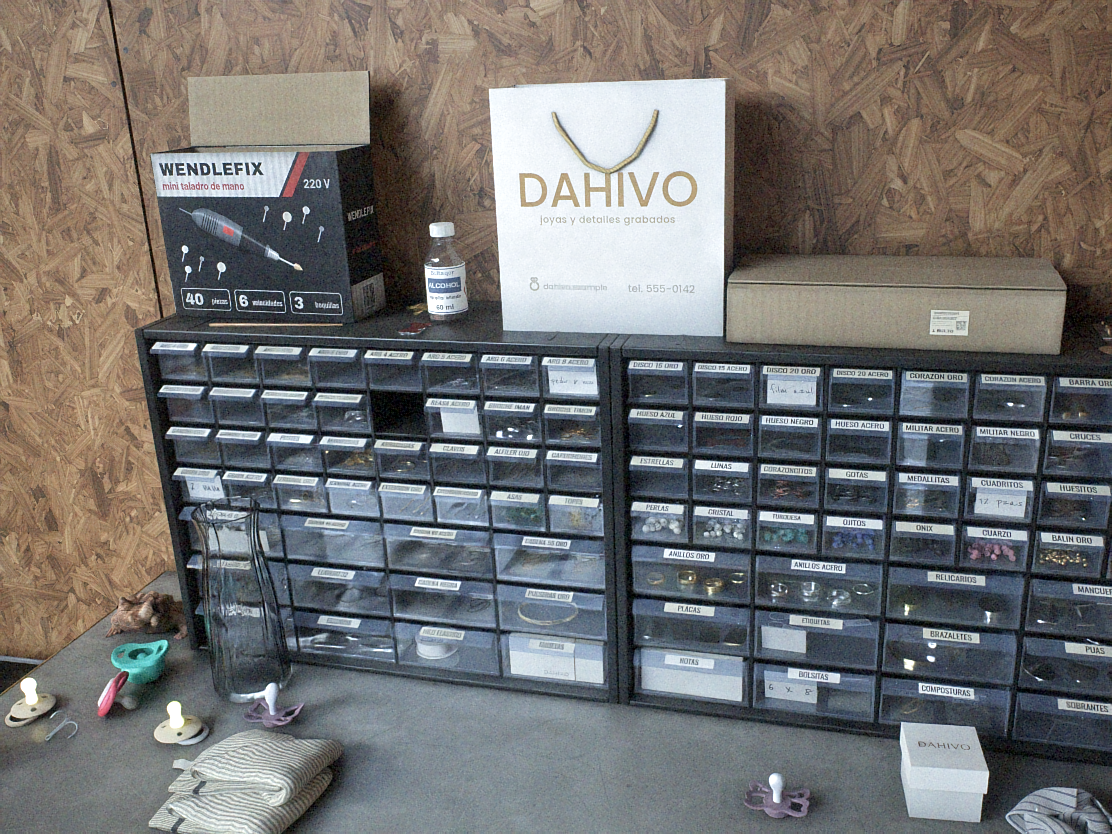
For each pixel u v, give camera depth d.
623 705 1.074
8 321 1.337
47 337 1.328
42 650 1.512
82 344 1.318
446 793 0.957
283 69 1.129
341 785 0.973
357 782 0.976
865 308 0.902
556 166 0.954
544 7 1.036
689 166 0.925
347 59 1.106
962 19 0.943
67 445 1.377
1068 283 0.991
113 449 1.359
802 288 0.911
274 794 0.925
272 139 1.105
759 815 0.914
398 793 0.960
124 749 1.037
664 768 0.978
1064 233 0.978
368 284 1.089
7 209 1.282
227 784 0.944
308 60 1.118
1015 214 0.983
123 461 1.361
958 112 0.968
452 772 0.985
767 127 1.017
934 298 0.883
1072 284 0.990
